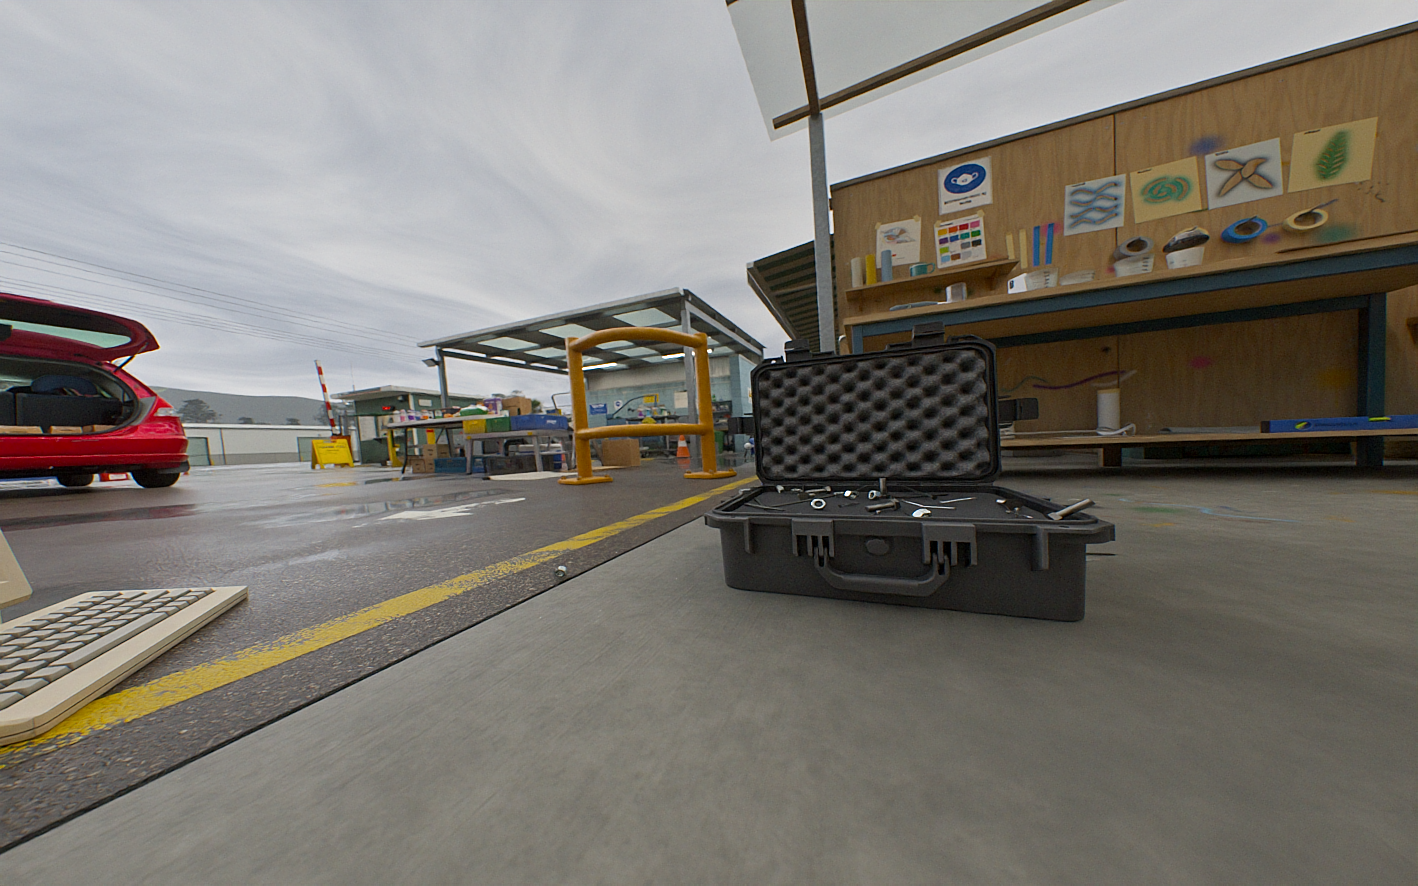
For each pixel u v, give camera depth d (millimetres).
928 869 171
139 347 3305
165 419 3393
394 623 447
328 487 2679
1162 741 235
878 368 727
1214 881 162
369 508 1474
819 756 235
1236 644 334
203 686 335
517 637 401
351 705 302
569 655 362
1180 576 488
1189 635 351
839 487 723
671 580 551
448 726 274
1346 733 235
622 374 10761
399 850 189
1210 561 536
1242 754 223
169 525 1257
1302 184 1559
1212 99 1635
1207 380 1704
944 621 397
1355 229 1519
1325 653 316
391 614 472
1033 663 318
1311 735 234
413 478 3337
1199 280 1228
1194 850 174
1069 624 380
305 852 190
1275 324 1616
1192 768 215
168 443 3332
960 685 294
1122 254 1735
